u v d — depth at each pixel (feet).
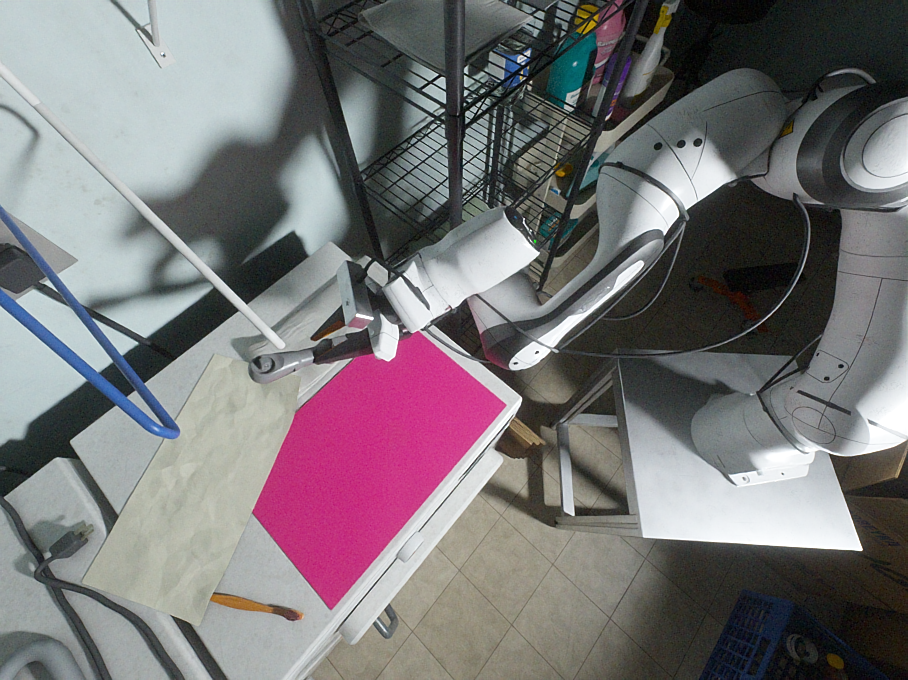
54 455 2.714
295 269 2.743
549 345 1.644
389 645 4.053
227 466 2.163
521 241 1.465
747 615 3.959
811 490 2.480
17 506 2.081
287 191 2.835
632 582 4.288
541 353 1.654
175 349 2.941
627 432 2.651
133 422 2.277
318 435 2.234
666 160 1.348
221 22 1.936
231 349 2.477
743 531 2.380
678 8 6.555
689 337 5.579
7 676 1.728
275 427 2.256
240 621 1.861
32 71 1.569
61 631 1.851
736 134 1.278
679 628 4.108
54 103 1.671
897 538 2.690
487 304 1.681
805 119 1.236
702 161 1.322
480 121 4.132
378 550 1.982
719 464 2.493
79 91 1.706
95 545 2.007
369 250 4.039
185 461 2.177
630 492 2.578
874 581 3.211
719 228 6.441
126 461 2.182
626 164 1.422
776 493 2.473
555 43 2.063
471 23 2.117
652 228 1.414
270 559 1.972
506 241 1.457
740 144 1.293
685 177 1.355
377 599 2.404
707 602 4.207
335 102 2.489
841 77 5.459
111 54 1.711
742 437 2.246
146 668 1.796
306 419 2.275
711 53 6.929
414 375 2.391
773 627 3.608
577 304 1.519
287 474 2.143
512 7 2.192
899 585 3.032
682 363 2.858
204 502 2.080
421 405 2.309
